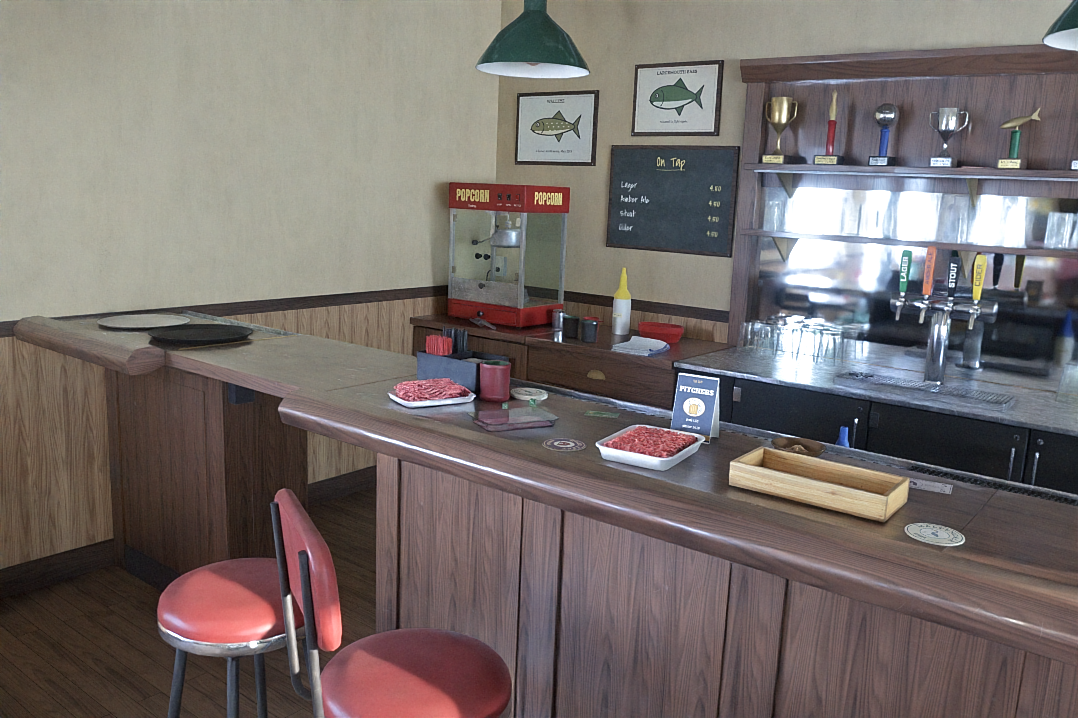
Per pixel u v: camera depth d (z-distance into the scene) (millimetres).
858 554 1434
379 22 4462
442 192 4988
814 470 1812
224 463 3137
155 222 3692
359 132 4466
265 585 1948
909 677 1730
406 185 4768
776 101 4033
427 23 4715
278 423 3295
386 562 2652
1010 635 1286
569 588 2243
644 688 2129
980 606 1308
